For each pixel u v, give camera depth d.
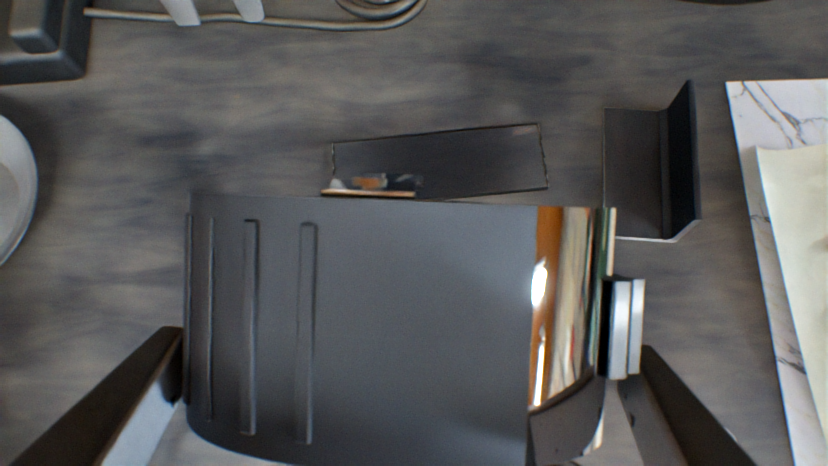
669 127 0.485
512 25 0.528
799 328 0.440
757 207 0.476
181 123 0.509
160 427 0.108
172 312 0.465
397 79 0.516
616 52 0.518
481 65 0.518
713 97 0.505
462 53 0.521
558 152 0.494
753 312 0.455
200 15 0.528
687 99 0.451
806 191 0.477
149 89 0.518
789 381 0.439
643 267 0.467
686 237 0.472
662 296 0.460
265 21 0.526
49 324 0.464
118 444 0.093
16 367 0.456
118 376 0.105
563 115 0.503
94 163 0.500
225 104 0.513
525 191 0.484
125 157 0.501
